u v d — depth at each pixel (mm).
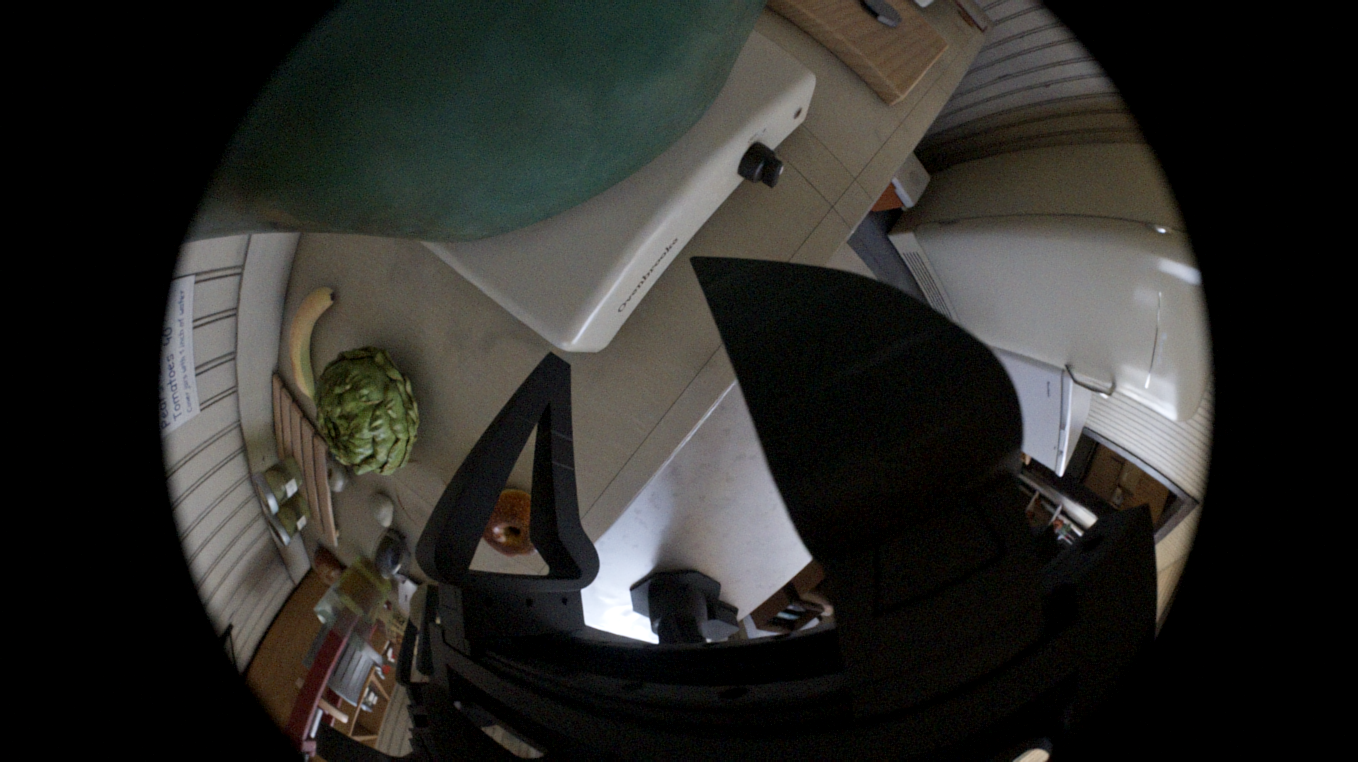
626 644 55
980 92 354
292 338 144
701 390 277
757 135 155
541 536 79
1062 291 383
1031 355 696
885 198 917
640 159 119
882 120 202
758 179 184
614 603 580
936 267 920
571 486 87
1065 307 400
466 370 239
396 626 325
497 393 251
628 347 256
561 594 68
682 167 151
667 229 172
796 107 155
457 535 50
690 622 505
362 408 156
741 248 241
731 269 52
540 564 324
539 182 90
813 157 217
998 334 828
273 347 146
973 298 838
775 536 565
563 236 156
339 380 139
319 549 260
